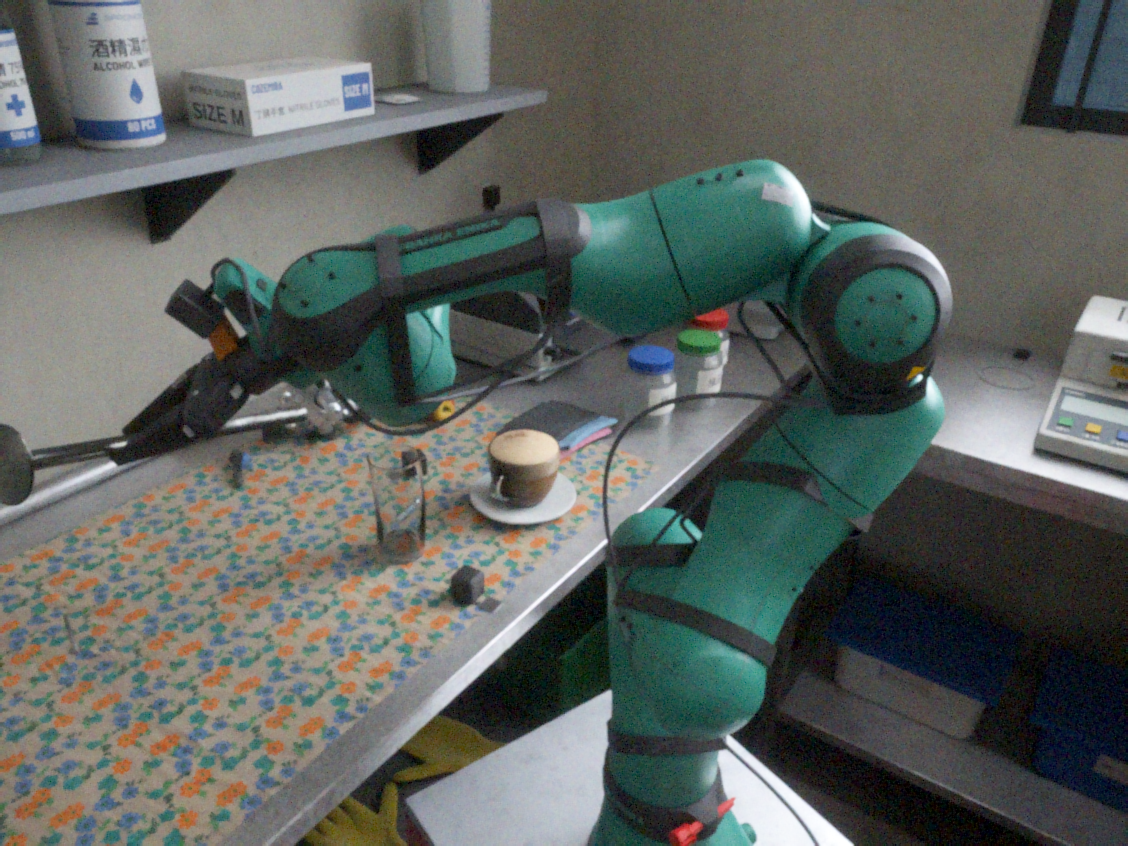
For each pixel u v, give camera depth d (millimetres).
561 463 1377
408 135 1670
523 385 1614
